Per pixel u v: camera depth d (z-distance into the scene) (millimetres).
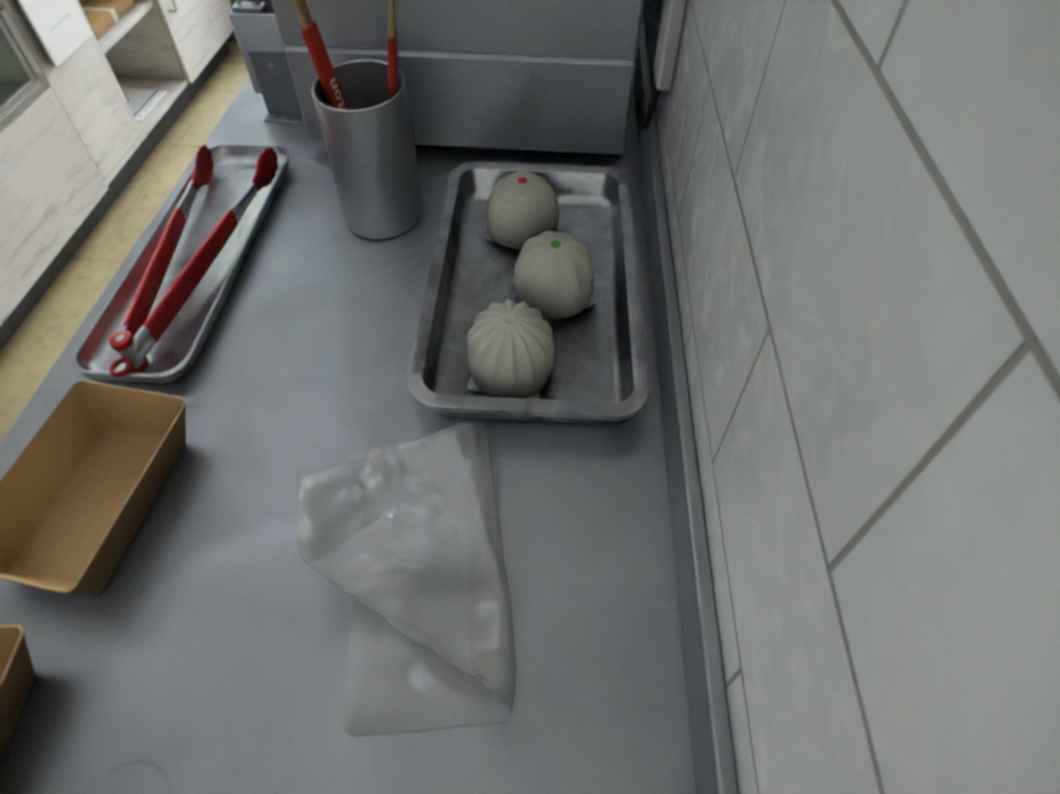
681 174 458
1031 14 121
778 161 256
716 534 320
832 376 198
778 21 264
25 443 424
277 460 417
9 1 1572
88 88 1848
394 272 530
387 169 509
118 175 2056
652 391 454
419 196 564
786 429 234
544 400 410
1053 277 112
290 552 378
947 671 136
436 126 604
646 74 649
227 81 2533
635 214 580
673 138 498
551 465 416
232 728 320
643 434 431
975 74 136
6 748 314
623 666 339
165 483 406
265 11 681
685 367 409
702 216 386
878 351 171
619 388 449
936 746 138
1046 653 110
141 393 407
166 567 372
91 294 1782
